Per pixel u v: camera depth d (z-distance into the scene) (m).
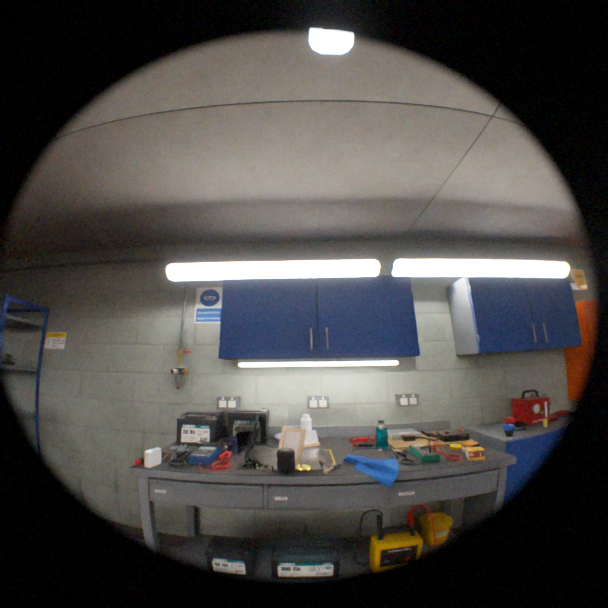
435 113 0.926
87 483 1.611
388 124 1.001
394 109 0.926
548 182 1.237
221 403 1.718
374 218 1.738
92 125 0.913
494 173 1.243
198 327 1.906
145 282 2.010
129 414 1.750
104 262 2.010
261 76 0.798
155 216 1.659
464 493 1.042
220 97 0.874
